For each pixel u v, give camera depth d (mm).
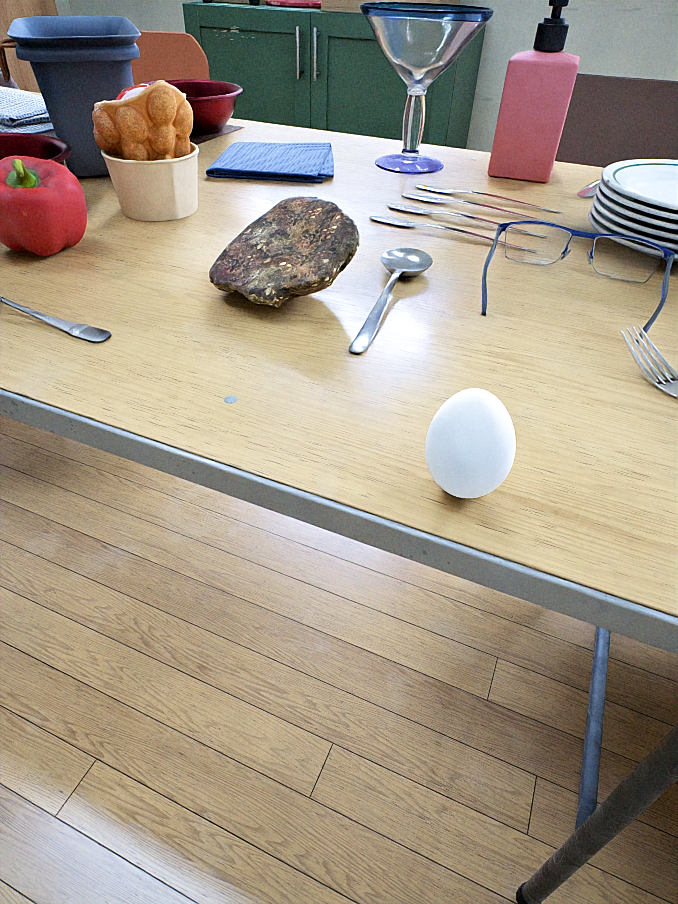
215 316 429
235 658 995
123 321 419
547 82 651
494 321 435
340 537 1210
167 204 568
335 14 2111
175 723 908
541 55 650
